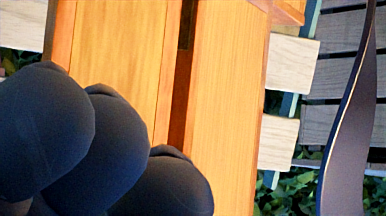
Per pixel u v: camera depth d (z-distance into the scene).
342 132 0.327
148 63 0.197
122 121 0.129
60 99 0.110
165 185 0.143
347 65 2.151
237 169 0.237
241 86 0.236
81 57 0.188
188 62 0.206
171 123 0.206
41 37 0.925
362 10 2.133
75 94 0.112
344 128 0.327
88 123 0.113
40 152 0.109
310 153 3.025
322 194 0.336
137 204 0.142
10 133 0.108
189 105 0.205
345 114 0.323
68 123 0.110
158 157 0.148
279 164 1.070
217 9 0.217
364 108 0.330
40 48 0.927
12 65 2.421
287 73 1.046
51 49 0.185
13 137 0.108
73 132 0.111
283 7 0.268
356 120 0.329
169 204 0.142
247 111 0.241
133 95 0.195
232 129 0.232
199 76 0.210
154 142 0.198
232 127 0.232
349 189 0.342
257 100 0.248
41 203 0.128
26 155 0.109
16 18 0.911
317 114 2.217
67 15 0.187
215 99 0.220
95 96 0.132
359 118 0.330
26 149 0.109
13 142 0.108
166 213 0.142
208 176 0.219
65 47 0.186
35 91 0.110
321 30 2.245
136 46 0.196
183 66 0.206
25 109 0.109
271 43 1.030
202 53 0.210
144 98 0.197
